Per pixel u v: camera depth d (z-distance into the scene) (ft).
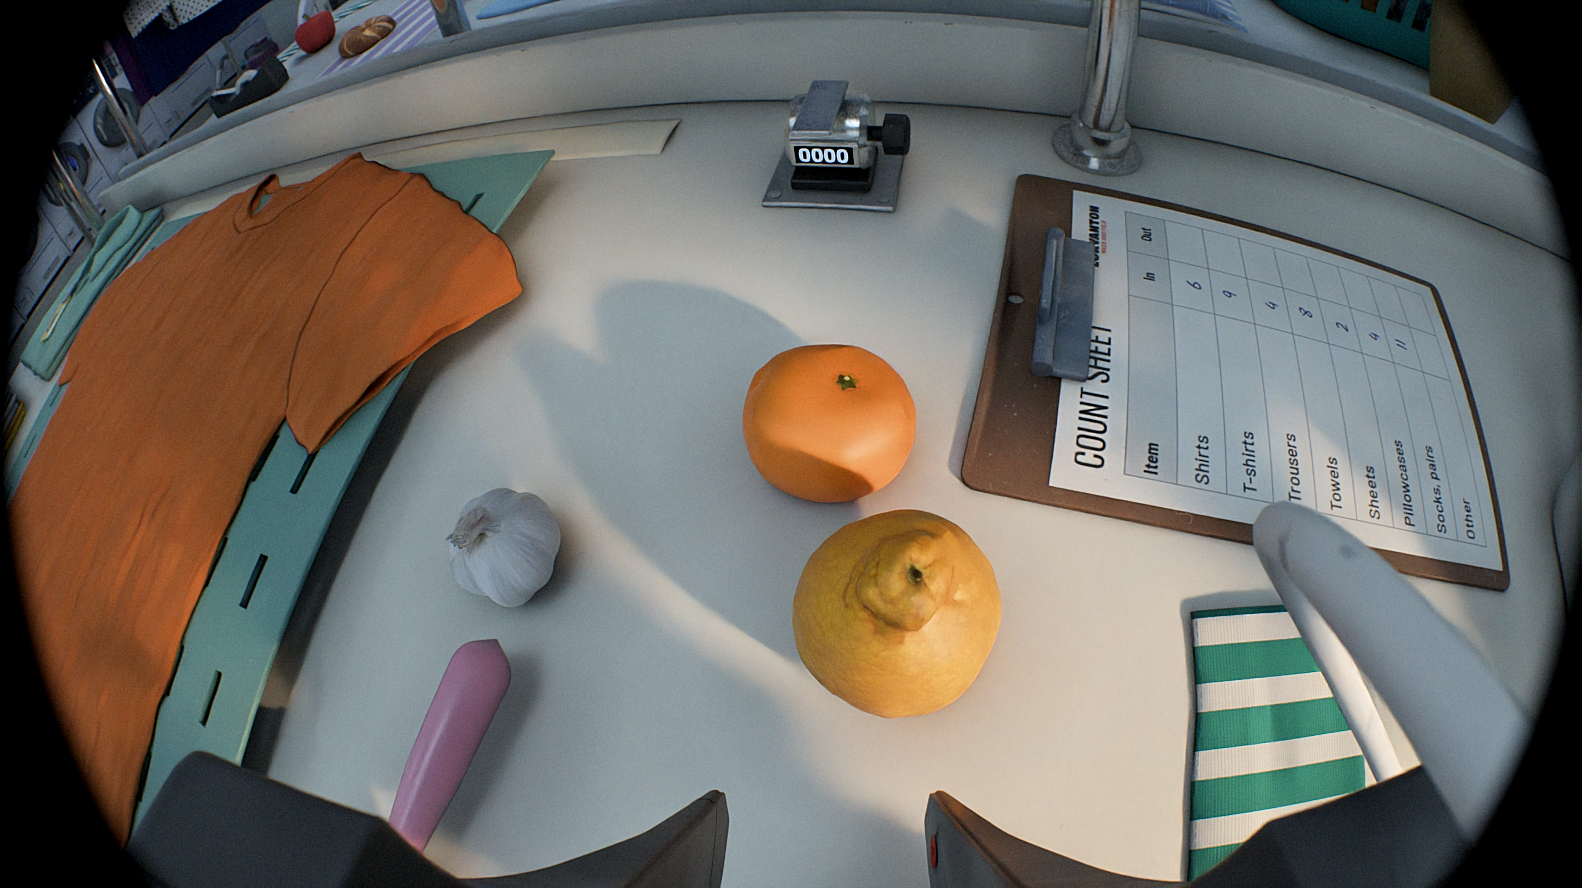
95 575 0.933
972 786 0.744
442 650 0.914
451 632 0.930
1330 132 1.245
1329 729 0.671
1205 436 0.954
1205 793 0.673
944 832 0.356
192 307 1.431
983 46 1.391
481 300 1.223
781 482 0.920
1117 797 0.704
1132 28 1.105
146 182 2.203
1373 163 1.251
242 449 1.079
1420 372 0.955
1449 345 0.978
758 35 1.487
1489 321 1.012
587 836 0.751
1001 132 1.468
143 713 0.758
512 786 0.793
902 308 1.181
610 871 0.245
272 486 1.035
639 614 0.922
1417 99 1.190
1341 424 0.926
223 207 1.787
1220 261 1.158
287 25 10.375
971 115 1.520
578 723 0.840
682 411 1.110
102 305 1.668
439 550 1.013
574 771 0.802
